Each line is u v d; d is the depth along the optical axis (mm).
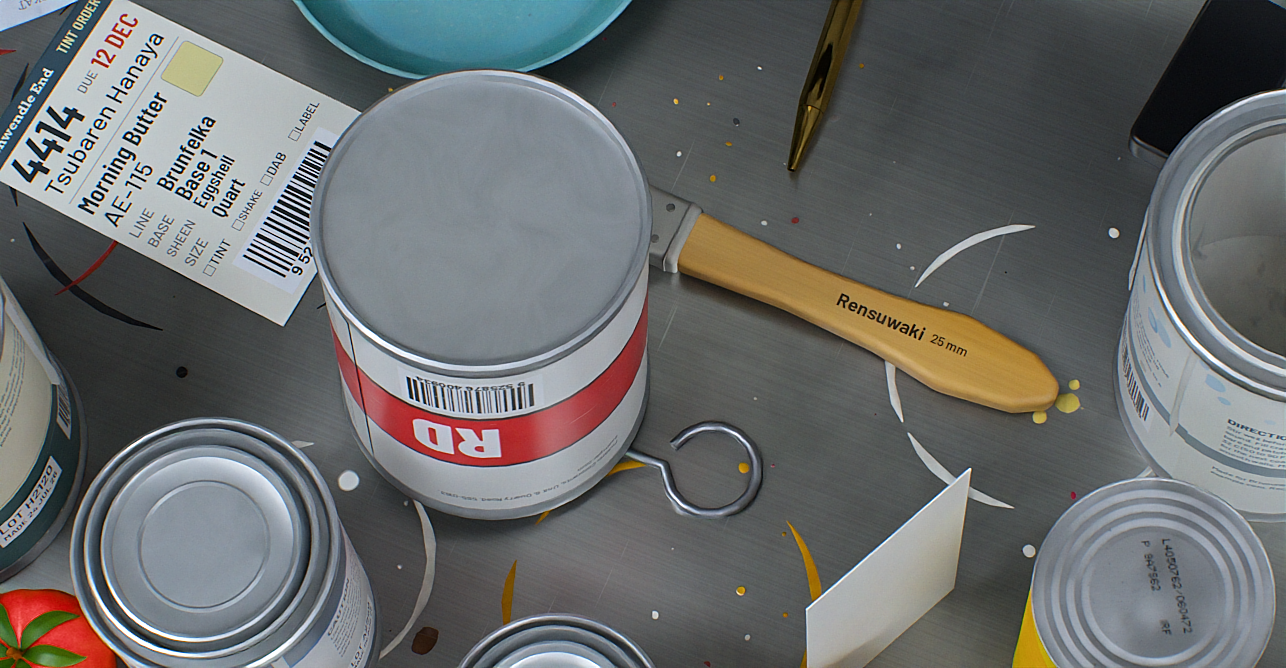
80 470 1039
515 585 1020
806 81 1077
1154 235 923
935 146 1072
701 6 1098
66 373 1053
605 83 1088
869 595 926
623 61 1091
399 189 940
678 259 1049
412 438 973
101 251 1075
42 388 987
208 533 927
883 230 1061
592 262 930
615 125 947
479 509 1014
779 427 1036
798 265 1046
